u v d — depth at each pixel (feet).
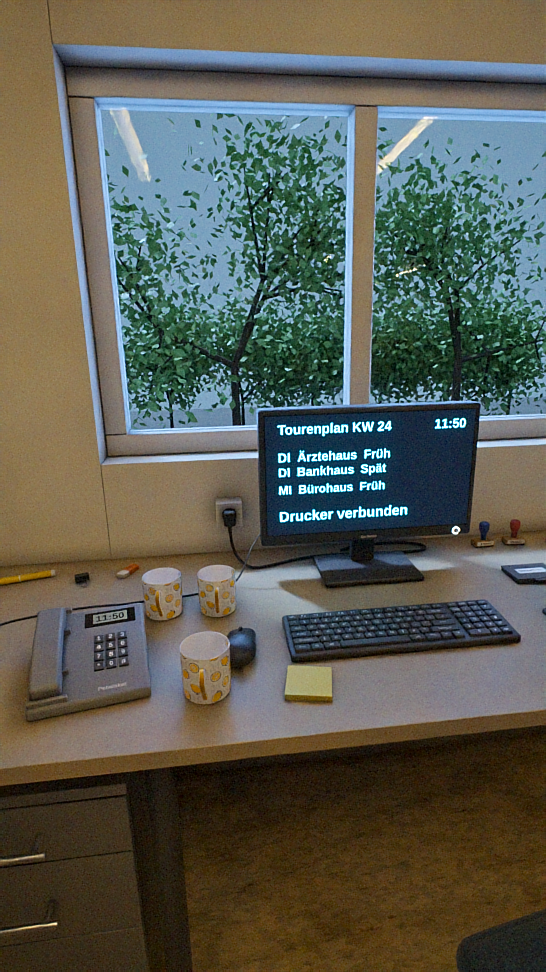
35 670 2.643
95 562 4.432
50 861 2.842
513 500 4.839
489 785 5.019
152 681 2.872
